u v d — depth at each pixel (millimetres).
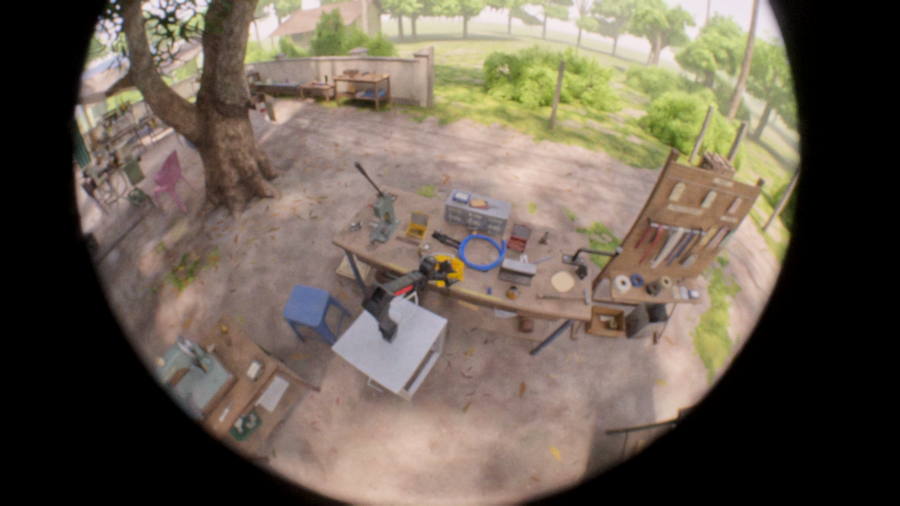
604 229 2400
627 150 4042
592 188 3072
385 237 1391
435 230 1439
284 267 1950
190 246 1860
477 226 1467
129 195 2089
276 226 2394
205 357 517
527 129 4682
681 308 1304
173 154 2183
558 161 3687
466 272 1209
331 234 2393
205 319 1232
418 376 1160
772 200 2063
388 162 3619
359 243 1357
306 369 1170
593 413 818
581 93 6490
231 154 2446
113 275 988
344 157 3715
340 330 1512
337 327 1530
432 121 4885
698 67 7596
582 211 2692
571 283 1082
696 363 770
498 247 1332
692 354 864
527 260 1257
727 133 3378
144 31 979
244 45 1755
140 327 775
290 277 1867
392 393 1119
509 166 3565
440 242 1390
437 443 805
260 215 2507
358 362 809
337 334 1358
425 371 1192
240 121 2488
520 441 767
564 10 25569
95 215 1499
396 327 886
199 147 2186
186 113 1818
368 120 4938
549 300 1022
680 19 8960
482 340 1496
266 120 5082
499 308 1108
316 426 801
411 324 1008
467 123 4846
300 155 3740
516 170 3476
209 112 2117
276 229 2349
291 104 5992
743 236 1697
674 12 9283
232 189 2454
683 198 911
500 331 1362
